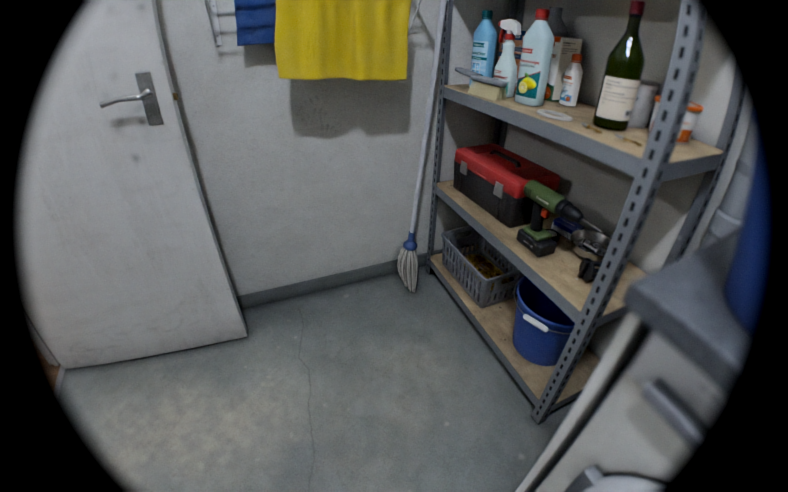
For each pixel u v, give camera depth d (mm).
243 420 1080
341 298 1605
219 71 1042
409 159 1469
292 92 1161
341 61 1002
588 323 806
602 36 945
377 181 1465
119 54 769
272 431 1054
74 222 926
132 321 1167
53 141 797
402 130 1388
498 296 1410
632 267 982
